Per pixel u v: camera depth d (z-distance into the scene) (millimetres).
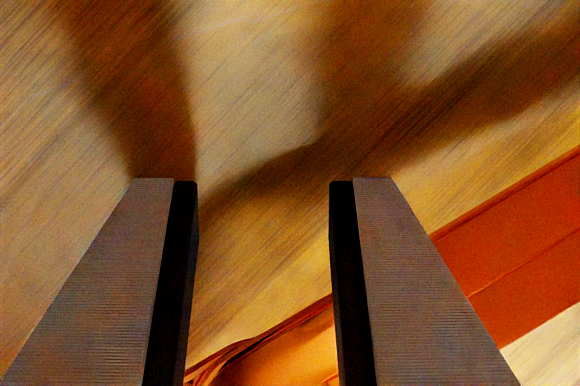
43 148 111
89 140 111
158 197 103
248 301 115
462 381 79
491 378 79
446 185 113
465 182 113
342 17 110
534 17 110
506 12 110
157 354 83
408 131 112
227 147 112
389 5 110
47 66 109
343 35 110
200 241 114
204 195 113
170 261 94
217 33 109
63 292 89
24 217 112
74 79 110
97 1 108
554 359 117
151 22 109
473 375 79
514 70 111
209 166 112
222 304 115
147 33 109
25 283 114
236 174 112
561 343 117
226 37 110
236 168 112
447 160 113
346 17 110
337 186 106
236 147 112
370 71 111
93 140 111
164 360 83
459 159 113
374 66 111
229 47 110
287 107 111
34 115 110
